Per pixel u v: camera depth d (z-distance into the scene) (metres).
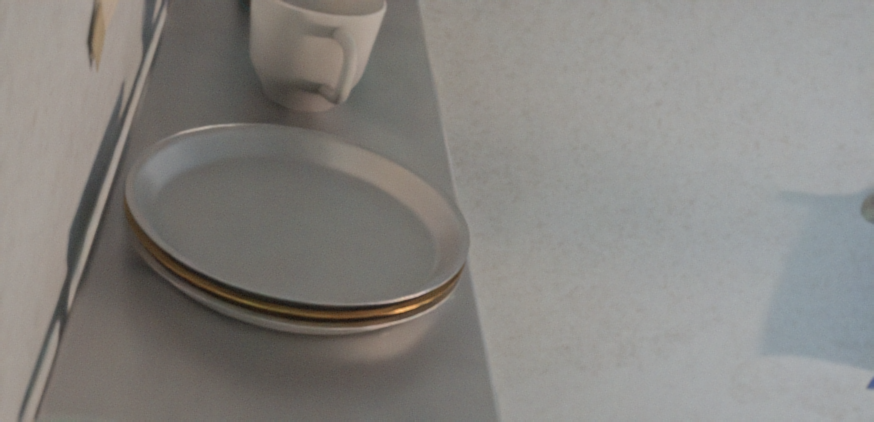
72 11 0.376
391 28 0.804
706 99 1.010
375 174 0.575
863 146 1.044
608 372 1.146
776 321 1.131
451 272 0.497
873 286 1.119
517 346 1.122
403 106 0.695
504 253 1.070
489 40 0.969
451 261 0.507
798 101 1.017
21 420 0.414
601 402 1.163
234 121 0.628
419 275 0.511
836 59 1.000
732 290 1.109
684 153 1.034
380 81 0.720
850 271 1.108
